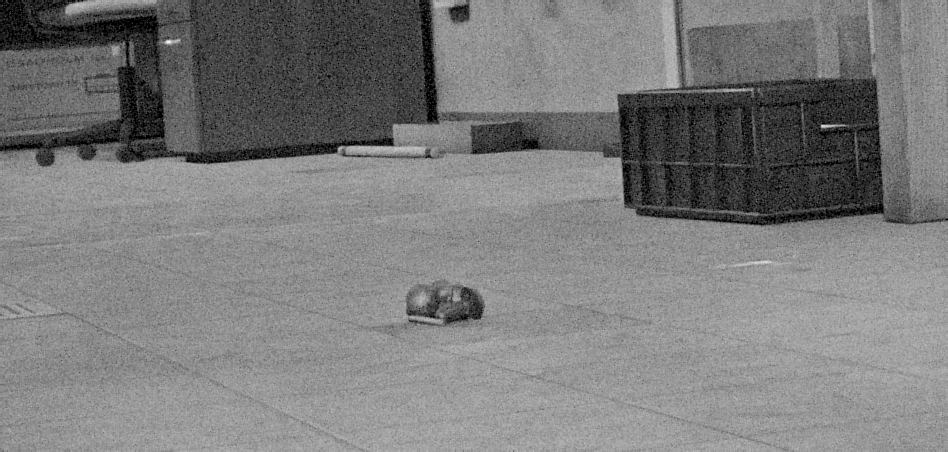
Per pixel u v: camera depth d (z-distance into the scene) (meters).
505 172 4.965
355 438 1.579
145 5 7.079
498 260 2.867
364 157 6.245
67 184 5.837
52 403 1.847
